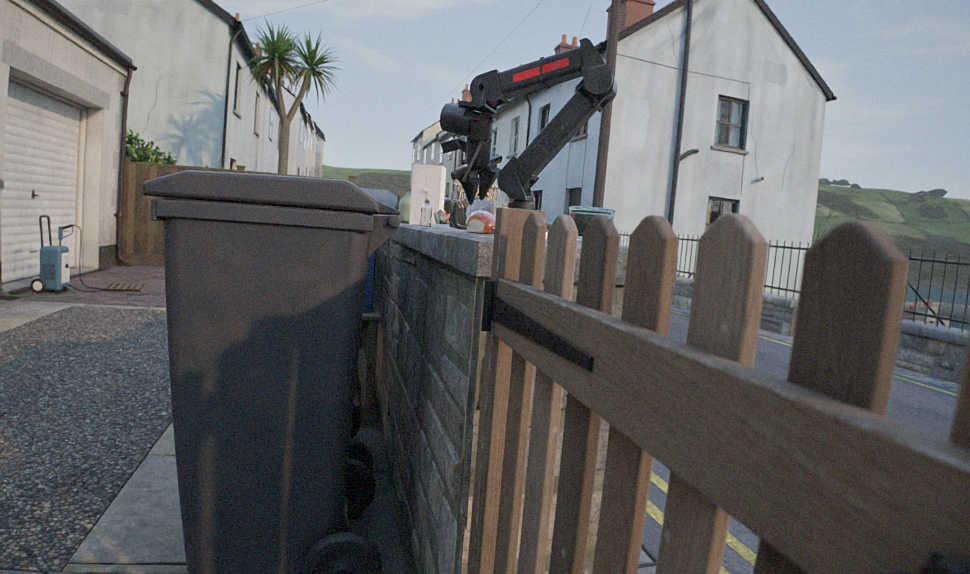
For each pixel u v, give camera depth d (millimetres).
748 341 384
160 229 8149
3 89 4649
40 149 6017
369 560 1353
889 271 275
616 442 540
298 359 1280
